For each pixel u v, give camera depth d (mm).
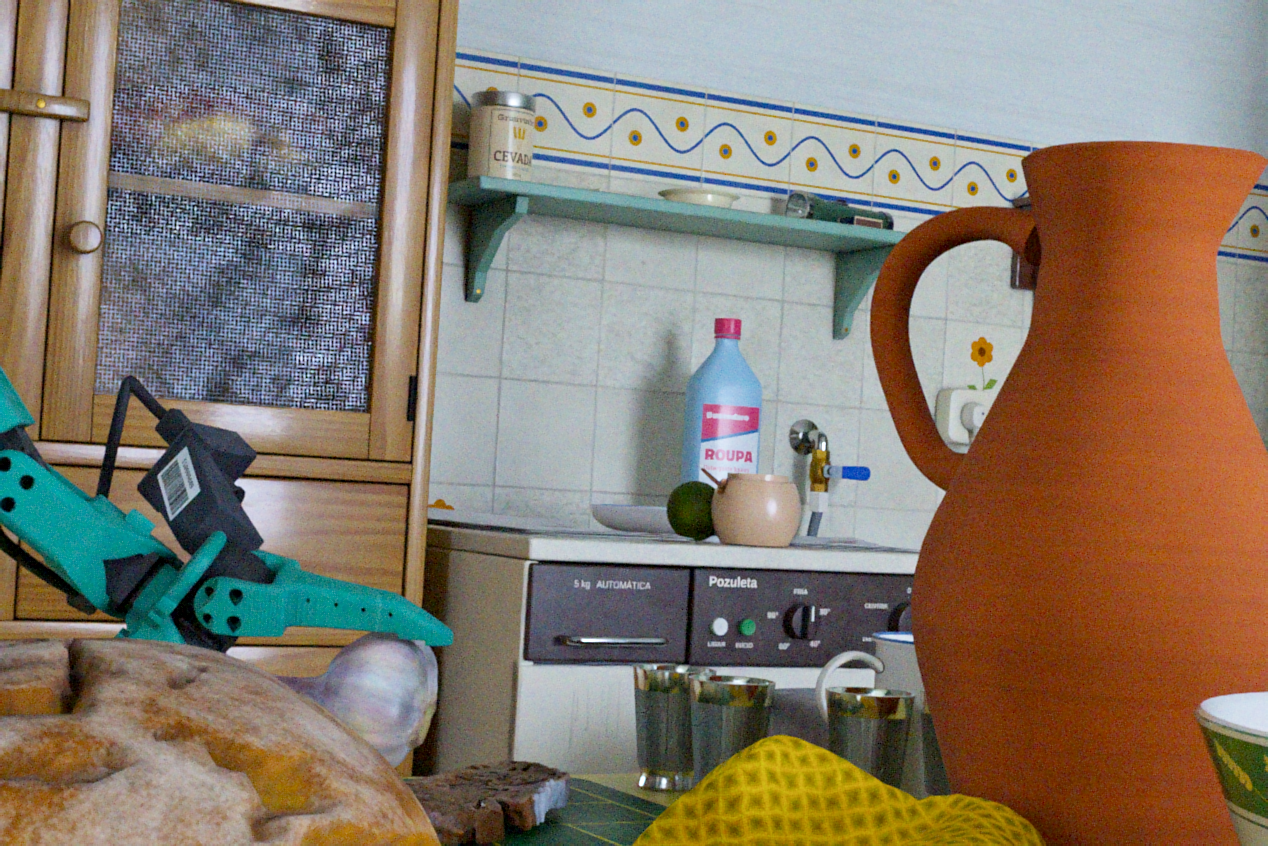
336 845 367
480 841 799
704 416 2723
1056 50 3215
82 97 2034
